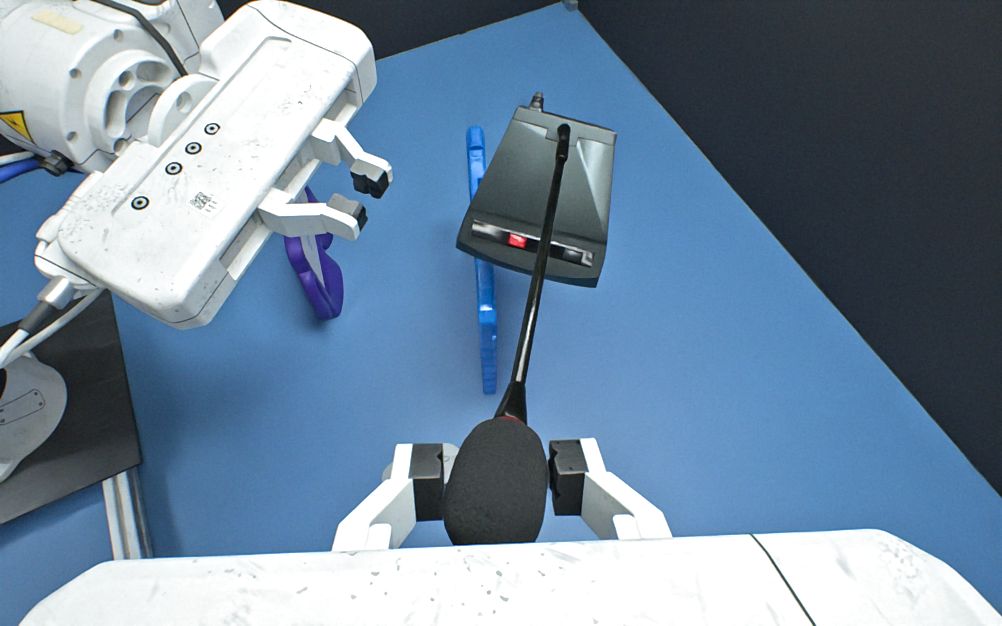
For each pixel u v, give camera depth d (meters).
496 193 0.462
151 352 0.809
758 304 0.853
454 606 0.109
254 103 0.288
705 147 0.982
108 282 0.240
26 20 0.263
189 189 0.262
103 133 0.276
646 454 0.745
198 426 0.759
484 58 1.109
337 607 0.109
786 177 0.839
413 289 0.861
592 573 0.116
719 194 0.952
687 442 0.753
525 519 0.150
